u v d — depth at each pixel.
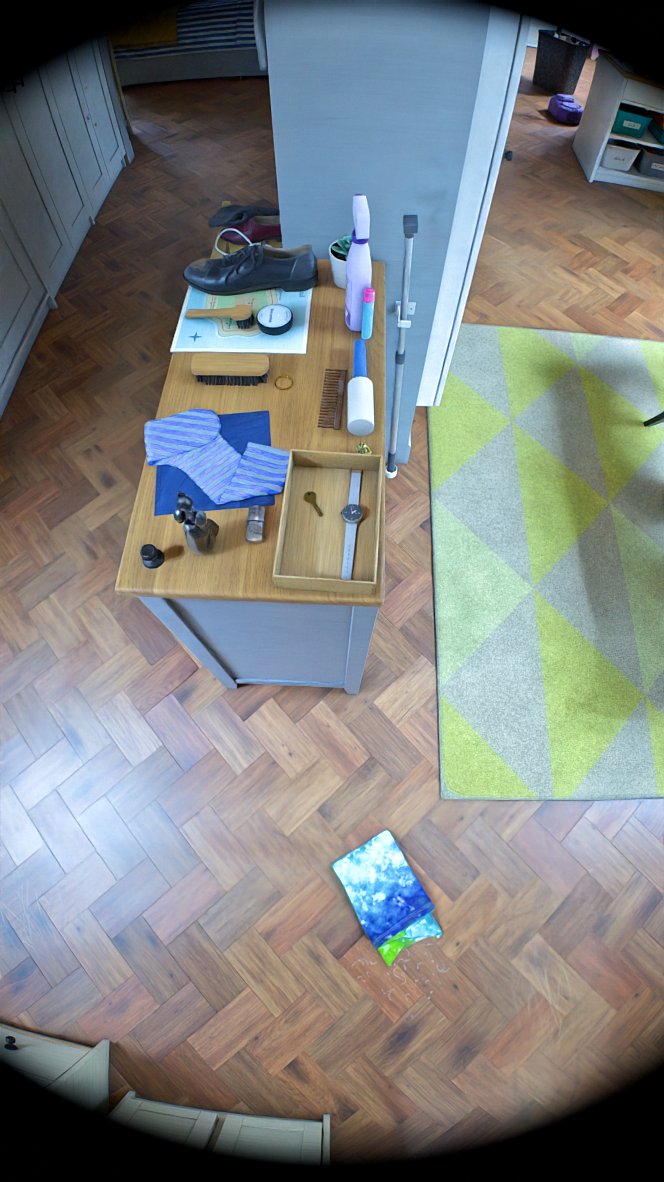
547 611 1.728
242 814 1.476
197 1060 1.207
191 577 0.823
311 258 1.042
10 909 1.349
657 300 2.410
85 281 2.431
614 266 2.512
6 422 2.063
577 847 1.436
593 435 2.034
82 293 2.392
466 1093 1.171
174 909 1.368
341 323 1.058
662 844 1.433
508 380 2.147
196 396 0.976
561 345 2.242
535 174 2.881
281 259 1.038
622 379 2.166
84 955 1.309
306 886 1.399
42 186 2.076
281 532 0.812
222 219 1.680
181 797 1.493
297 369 1.004
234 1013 1.261
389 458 1.859
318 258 1.215
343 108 0.898
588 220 2.685
